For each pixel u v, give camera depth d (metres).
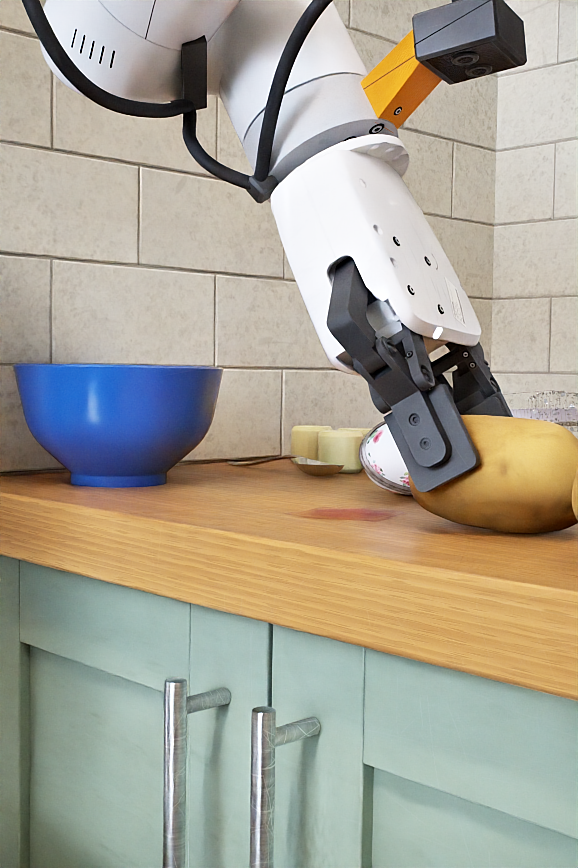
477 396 0.569
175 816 0.538
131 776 0.638
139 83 0.547
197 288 0.879
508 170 1.130
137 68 0.538
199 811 0.581
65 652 0.670
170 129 0.853
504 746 0.441
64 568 0.613
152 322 0.851
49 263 0.786
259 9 0.557
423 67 0.541
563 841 0.432
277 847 0.538
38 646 0.692
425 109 1.060
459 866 0.469
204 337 0.887
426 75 0.548
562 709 0.422
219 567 0.517
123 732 0.642
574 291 1.079
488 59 0.533
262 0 0.558
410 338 0.506
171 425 0.682
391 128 0.564
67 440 0.677
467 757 0.455
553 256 1.095
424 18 0.527
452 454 0.496
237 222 0.905
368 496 0.669
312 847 0.521
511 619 0.401
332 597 0.465
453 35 0.520
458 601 0.418
